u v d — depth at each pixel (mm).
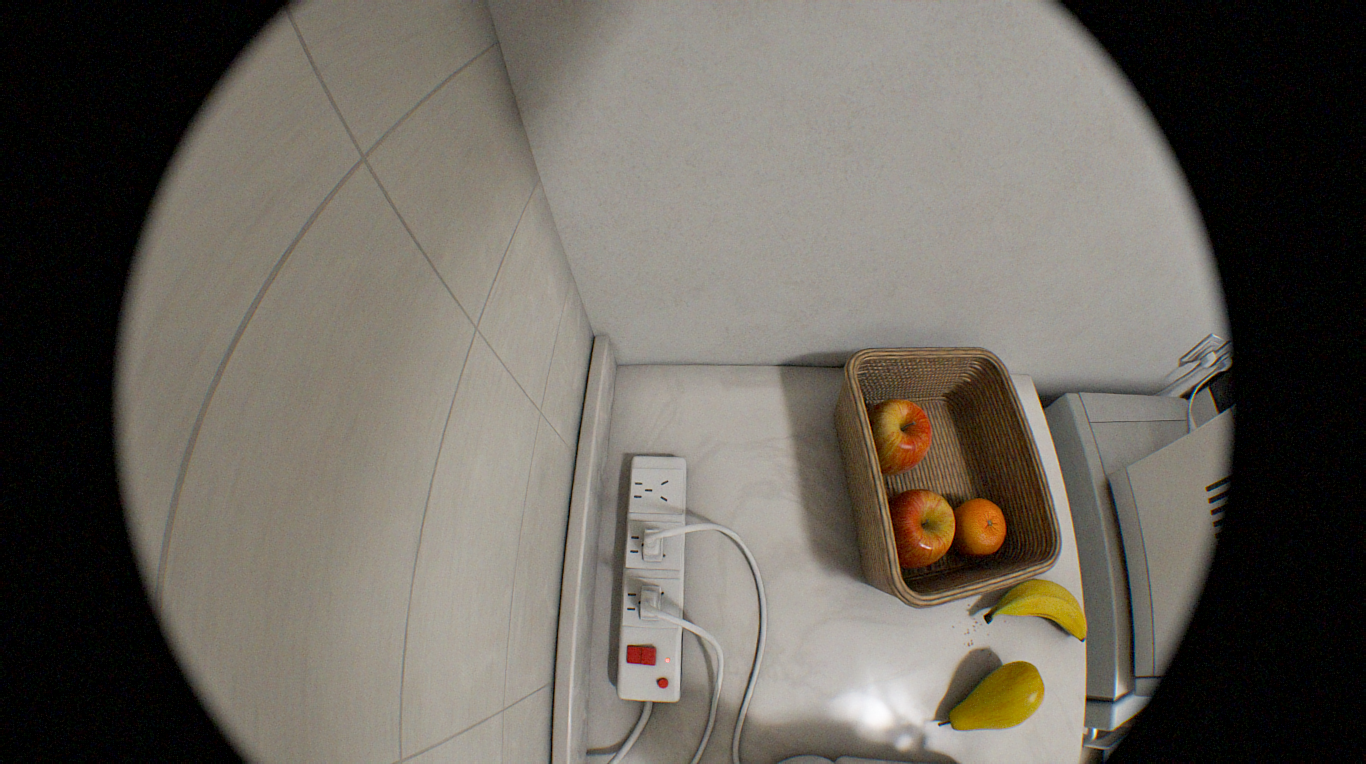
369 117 91
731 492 392
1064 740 220
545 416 282
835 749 270
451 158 144
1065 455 420
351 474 103
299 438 83
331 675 79
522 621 227
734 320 391
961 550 322
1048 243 248
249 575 60
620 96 195
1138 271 238
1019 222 239
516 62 170
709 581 353
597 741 285
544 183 251
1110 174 168
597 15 149
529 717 216
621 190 259
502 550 209
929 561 293
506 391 219
